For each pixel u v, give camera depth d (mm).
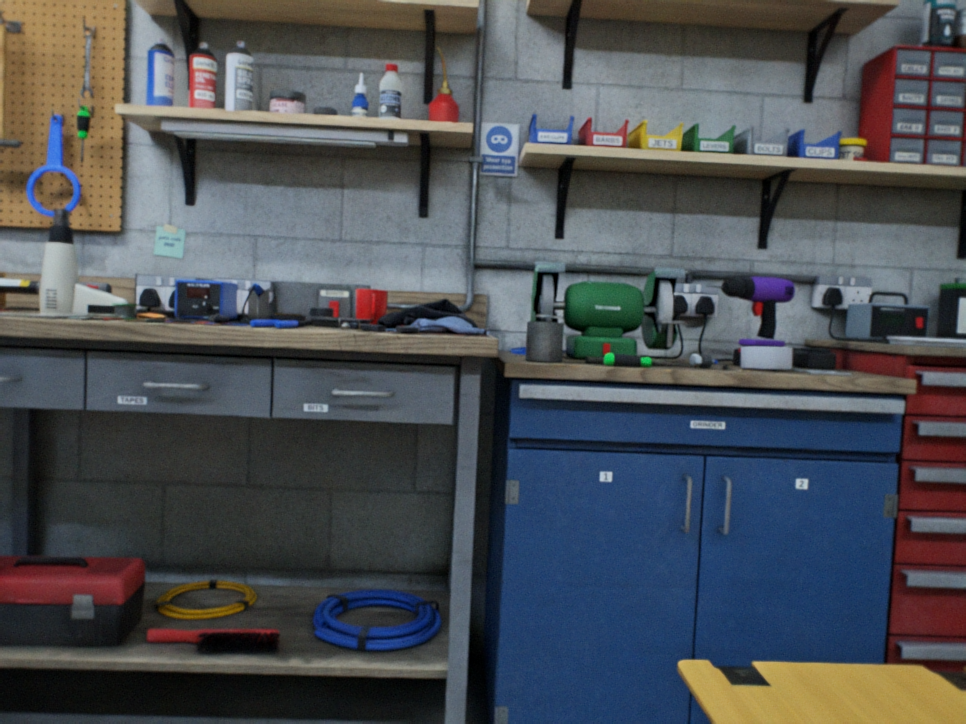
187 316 1925
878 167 2074
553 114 2233
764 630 1779
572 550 1752
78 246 2202
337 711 1950
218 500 2256
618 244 2261
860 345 1982
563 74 2223
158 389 1637
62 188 2168
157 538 2256
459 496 1674
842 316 2298
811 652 1786
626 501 1750
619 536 1754
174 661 1720
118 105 1990
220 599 2090
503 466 1824
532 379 1730
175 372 1637
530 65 2223
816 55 2253
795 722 1112
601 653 1767
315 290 2163
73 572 1794
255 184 2212
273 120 2007
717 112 2251
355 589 2210
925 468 1792
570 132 2055
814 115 2262
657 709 1780
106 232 2203
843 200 2279
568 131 2054
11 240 2194
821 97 2260
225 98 2195
